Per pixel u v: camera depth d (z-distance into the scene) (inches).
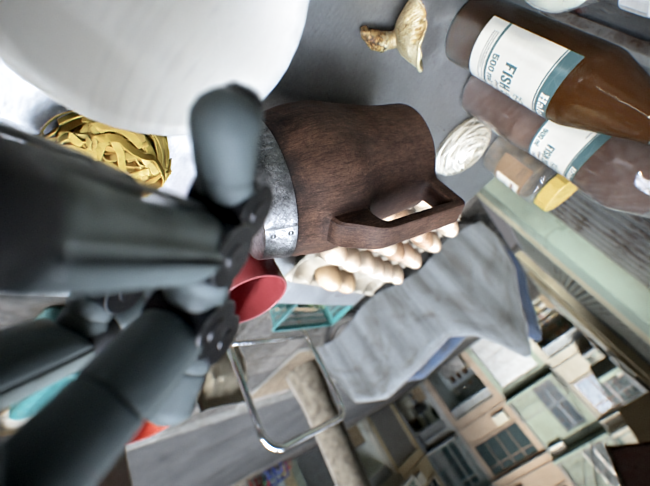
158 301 3.22
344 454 126.76
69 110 8.52
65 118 7.93
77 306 3.83
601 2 20.58
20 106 7.95
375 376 103.94
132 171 9.33
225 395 60.93
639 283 61.26
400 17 10.80
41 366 3.28
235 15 4.56
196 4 4.24
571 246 68.26
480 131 18.23
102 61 4.17
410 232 9.96
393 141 10.41
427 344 99.01
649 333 66.25
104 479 77.92
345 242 9.54
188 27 4.38
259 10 4.67
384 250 20.68
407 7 10.52
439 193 11.12
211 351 3.53
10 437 2.25
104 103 4.50
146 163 9.25
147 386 2.67
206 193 2.95
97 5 3.77
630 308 61.28
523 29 10.92
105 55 4.14
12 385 3.04
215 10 4.40
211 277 2.87
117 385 2.55
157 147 9.55
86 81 4.23
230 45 4.80
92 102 4.40
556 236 70.10
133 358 2.71
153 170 9.58
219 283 3.04
